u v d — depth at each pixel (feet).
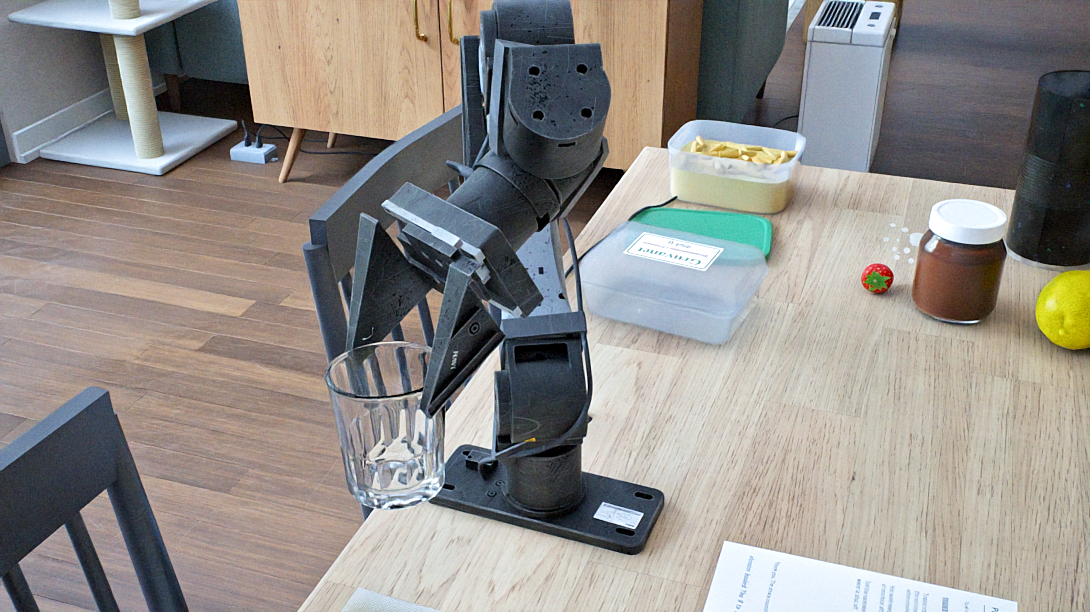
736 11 10.347
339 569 2.958
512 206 2.437
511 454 3.005
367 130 10.504
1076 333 3.735
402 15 9.854
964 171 11.428
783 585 2.892
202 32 12.321
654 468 3.310
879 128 11.516
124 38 11.012
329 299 3.877
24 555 2.755
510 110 2.277
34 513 2.759
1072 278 3.786
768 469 3.303
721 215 4.721
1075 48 14.821
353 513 6.985
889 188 4.999
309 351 8.600
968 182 11.195
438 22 9.773
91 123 12.504
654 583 2.905
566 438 2.881
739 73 10.682
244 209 10.790
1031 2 16.719
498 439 3.011
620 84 9.484
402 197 2.504
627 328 3.991
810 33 10.379
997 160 11.662
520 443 2.985
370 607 2.826
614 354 3.845
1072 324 3.723
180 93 13.616
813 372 3.741
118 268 9.778
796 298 4.165
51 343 8.730
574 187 2.538
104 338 8.787
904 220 4.721
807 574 2.926
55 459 2.790
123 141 12.030
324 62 10.324
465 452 3.337
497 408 2.918
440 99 10.106
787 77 13.958
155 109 11.478
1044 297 3.802
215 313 9.104
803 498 3.190
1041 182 4.227
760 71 11.635
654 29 9.175
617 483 3.197
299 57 10.387
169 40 12.517
